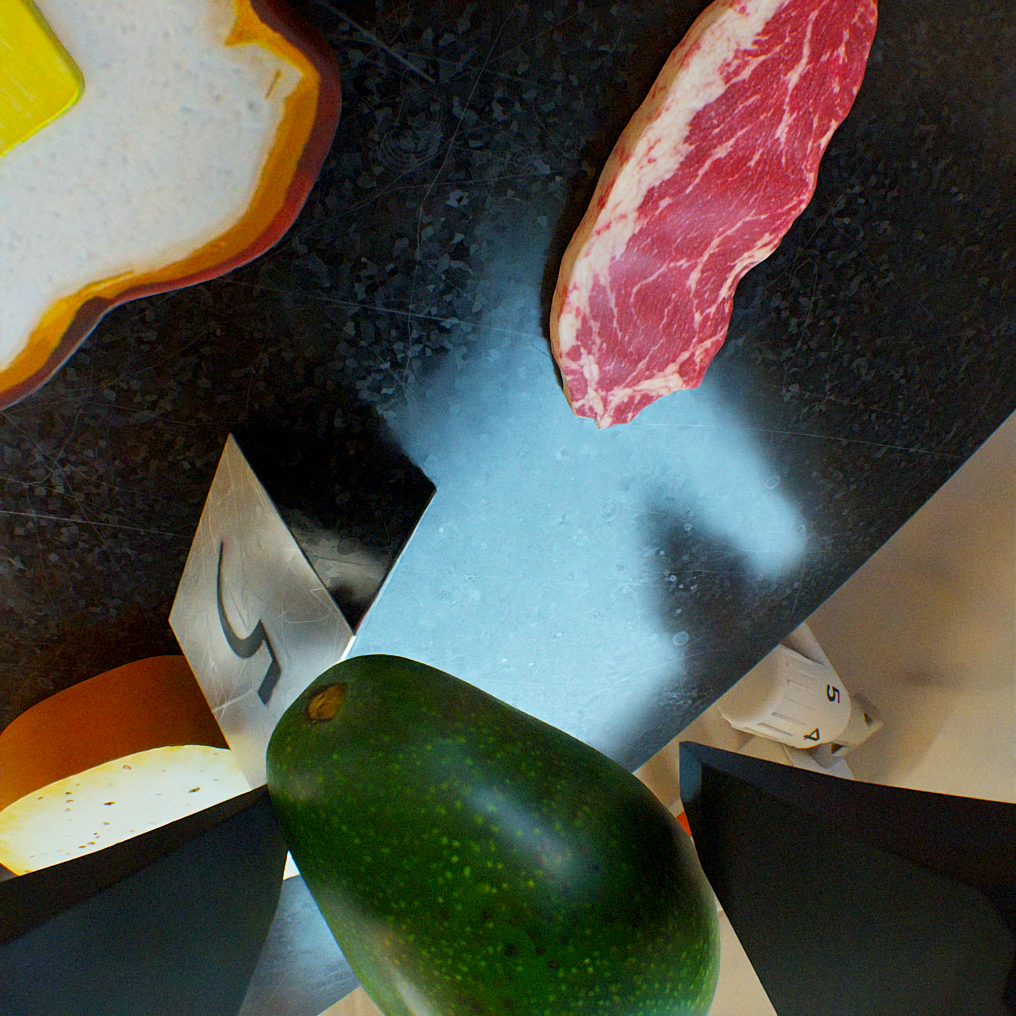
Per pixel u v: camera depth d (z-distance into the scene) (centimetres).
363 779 10.9
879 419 22.4
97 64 11.3
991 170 18.0
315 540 21.1
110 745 20.9
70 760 21.0
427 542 21.9
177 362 17.3
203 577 19.9
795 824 8.4
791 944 8.7
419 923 10.4
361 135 15.2
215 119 12.3
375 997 11.3
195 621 20.4
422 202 16.3
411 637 23.9
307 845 11.0
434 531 21.7
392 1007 11.0
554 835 10.8
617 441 21.1
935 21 15.4
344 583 22.2
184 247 13.5
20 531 19.1
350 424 19.2
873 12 14.2
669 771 51.8
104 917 7.6
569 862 10.7
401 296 17.5
